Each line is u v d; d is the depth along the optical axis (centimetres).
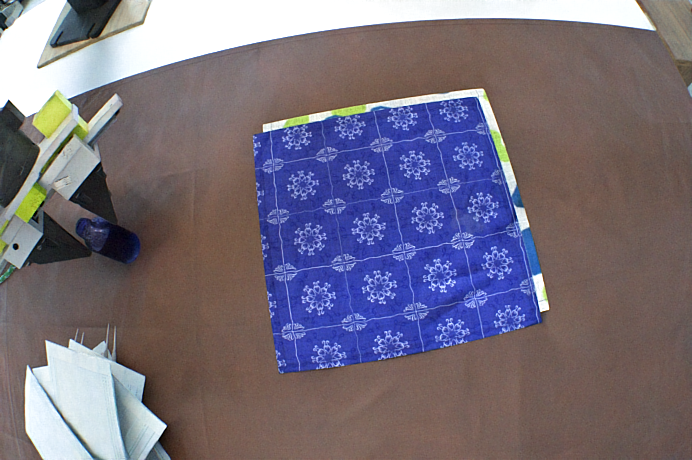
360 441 28.9
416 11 42.2
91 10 46.5
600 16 41.3
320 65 40.2
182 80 41.3
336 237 34.1
